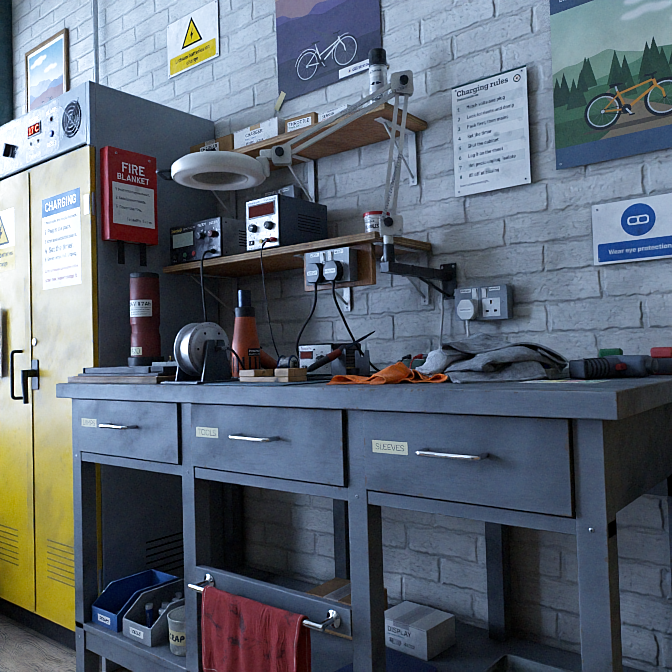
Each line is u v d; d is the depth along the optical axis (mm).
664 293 1451
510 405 995
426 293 1823
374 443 1181
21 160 2279
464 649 1583
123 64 2772
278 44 2194
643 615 1476
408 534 1867
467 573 1749
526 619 1646
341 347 1540
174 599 1778
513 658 1468
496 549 1630
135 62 2718
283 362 1646
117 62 2801
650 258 1455
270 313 2218
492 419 1037
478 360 1264
